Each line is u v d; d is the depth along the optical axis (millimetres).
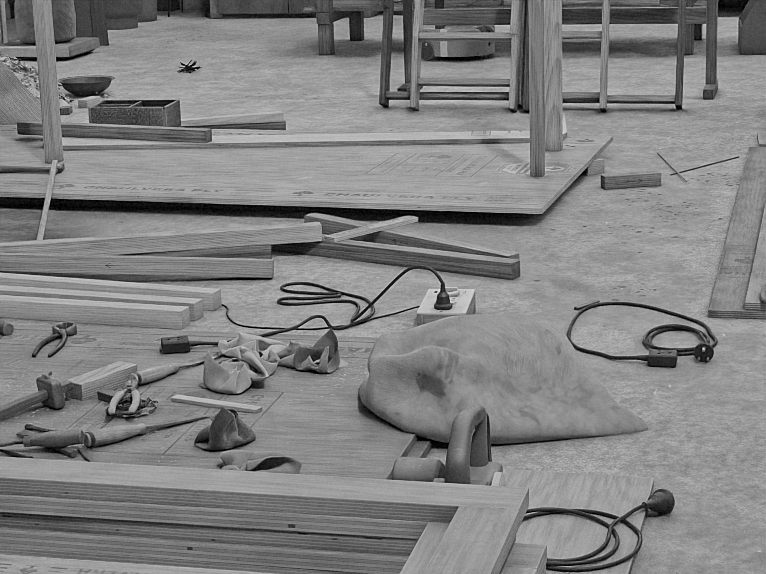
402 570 2310
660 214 5178
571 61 8656
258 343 3764
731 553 2754
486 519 2402
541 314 4149
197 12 11741
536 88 5388
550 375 3325
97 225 5273
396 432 3253
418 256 4613
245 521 2537
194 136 6159
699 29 9339
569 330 3979
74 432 3176
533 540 2783
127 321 4159
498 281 4466
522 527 2837
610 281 4431
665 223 5058
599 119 6904
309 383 3561
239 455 3077
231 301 4355
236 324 4141
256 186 5447
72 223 5312
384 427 3282
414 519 2475
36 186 5559
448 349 3245
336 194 5286
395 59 8950
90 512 2594
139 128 6243
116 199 5391
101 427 3332
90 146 6186
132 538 2586
